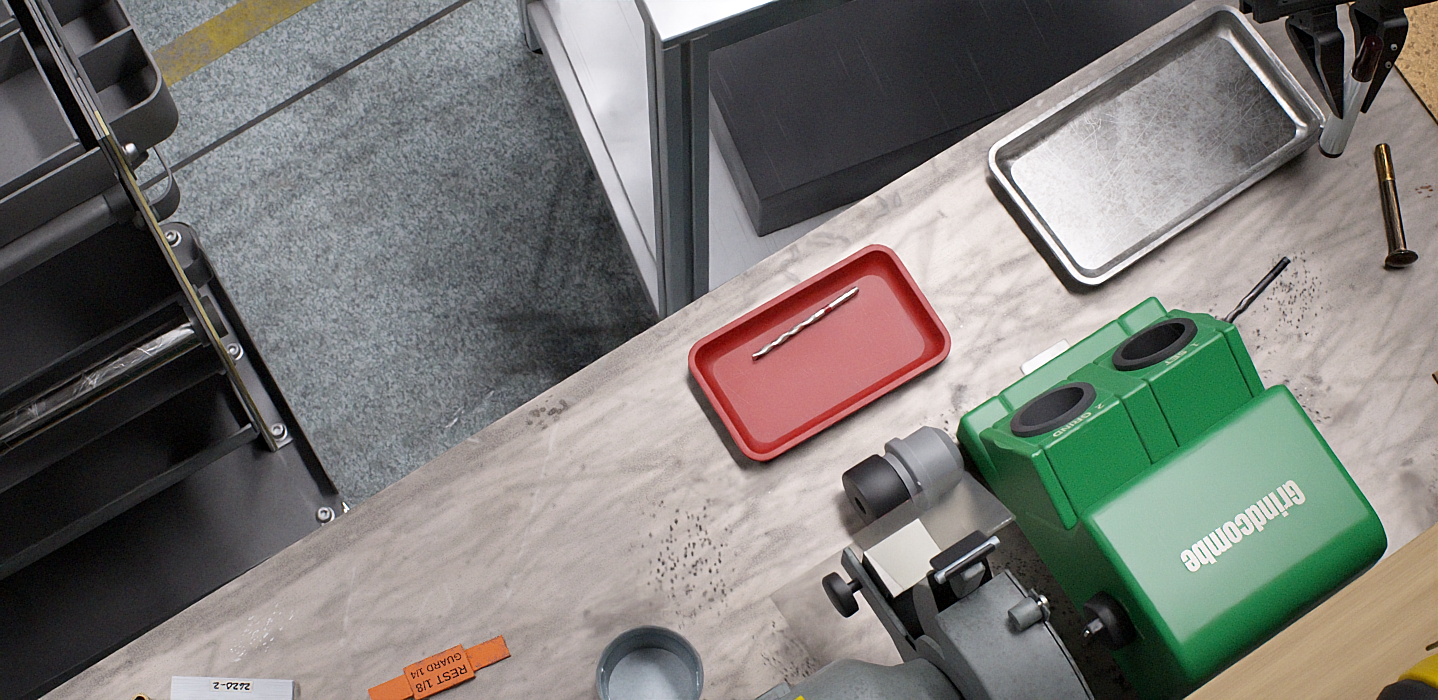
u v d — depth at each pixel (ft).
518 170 9.267
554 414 5.855
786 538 5.760
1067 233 6.007
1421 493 5.802
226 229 9.184
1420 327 5.940
